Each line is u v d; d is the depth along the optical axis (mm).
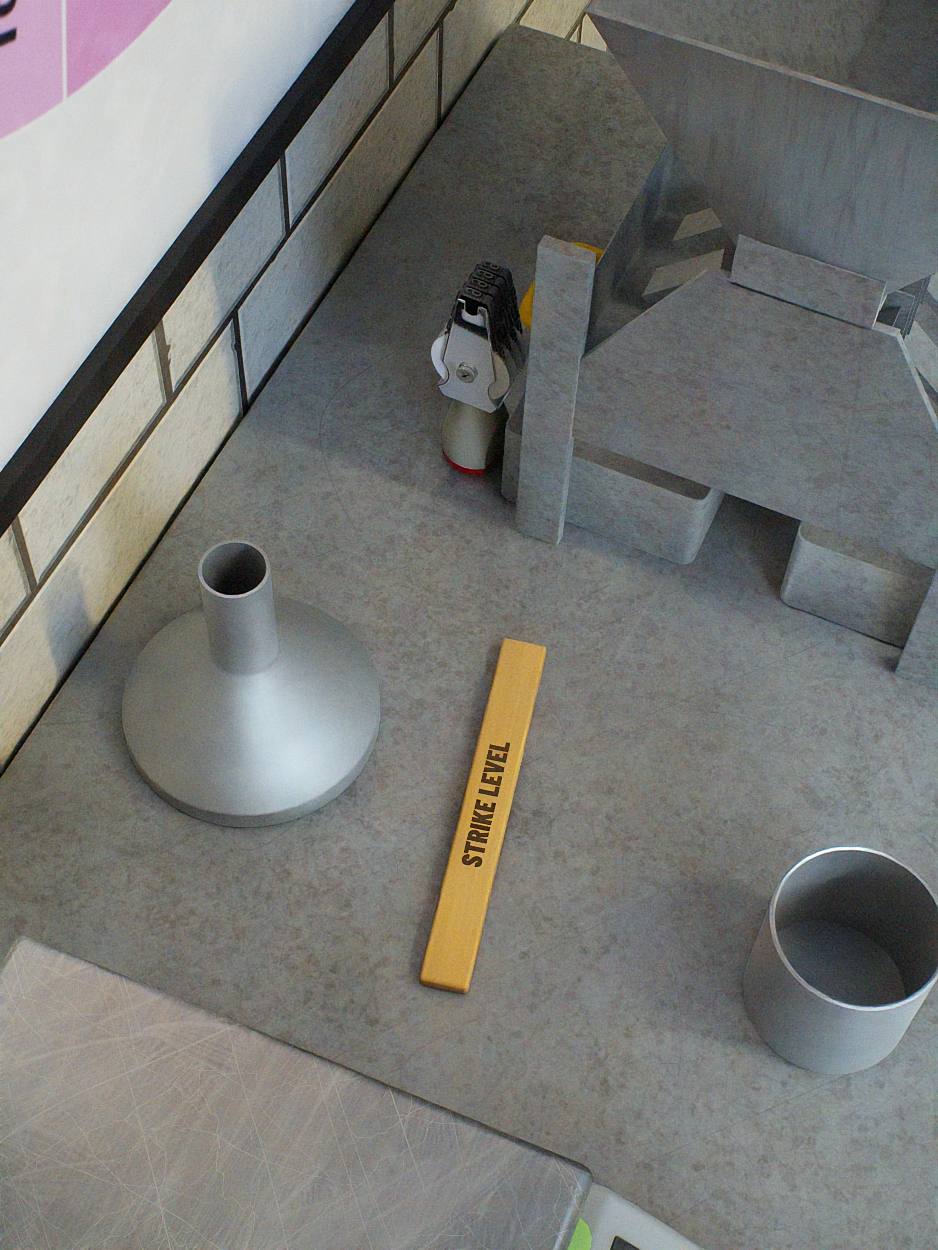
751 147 690
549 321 816
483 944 826
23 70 657
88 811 857
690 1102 789
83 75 697
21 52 651
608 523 937
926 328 1030
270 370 1013
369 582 930
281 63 859
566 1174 656
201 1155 656
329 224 1015
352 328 1022
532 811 863
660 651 913
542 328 822
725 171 707
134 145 754
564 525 953
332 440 979
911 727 893
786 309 754
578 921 833
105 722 883
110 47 708
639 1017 809
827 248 720
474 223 1068
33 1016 682
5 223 683
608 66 1144
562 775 874
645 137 1111
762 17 754
